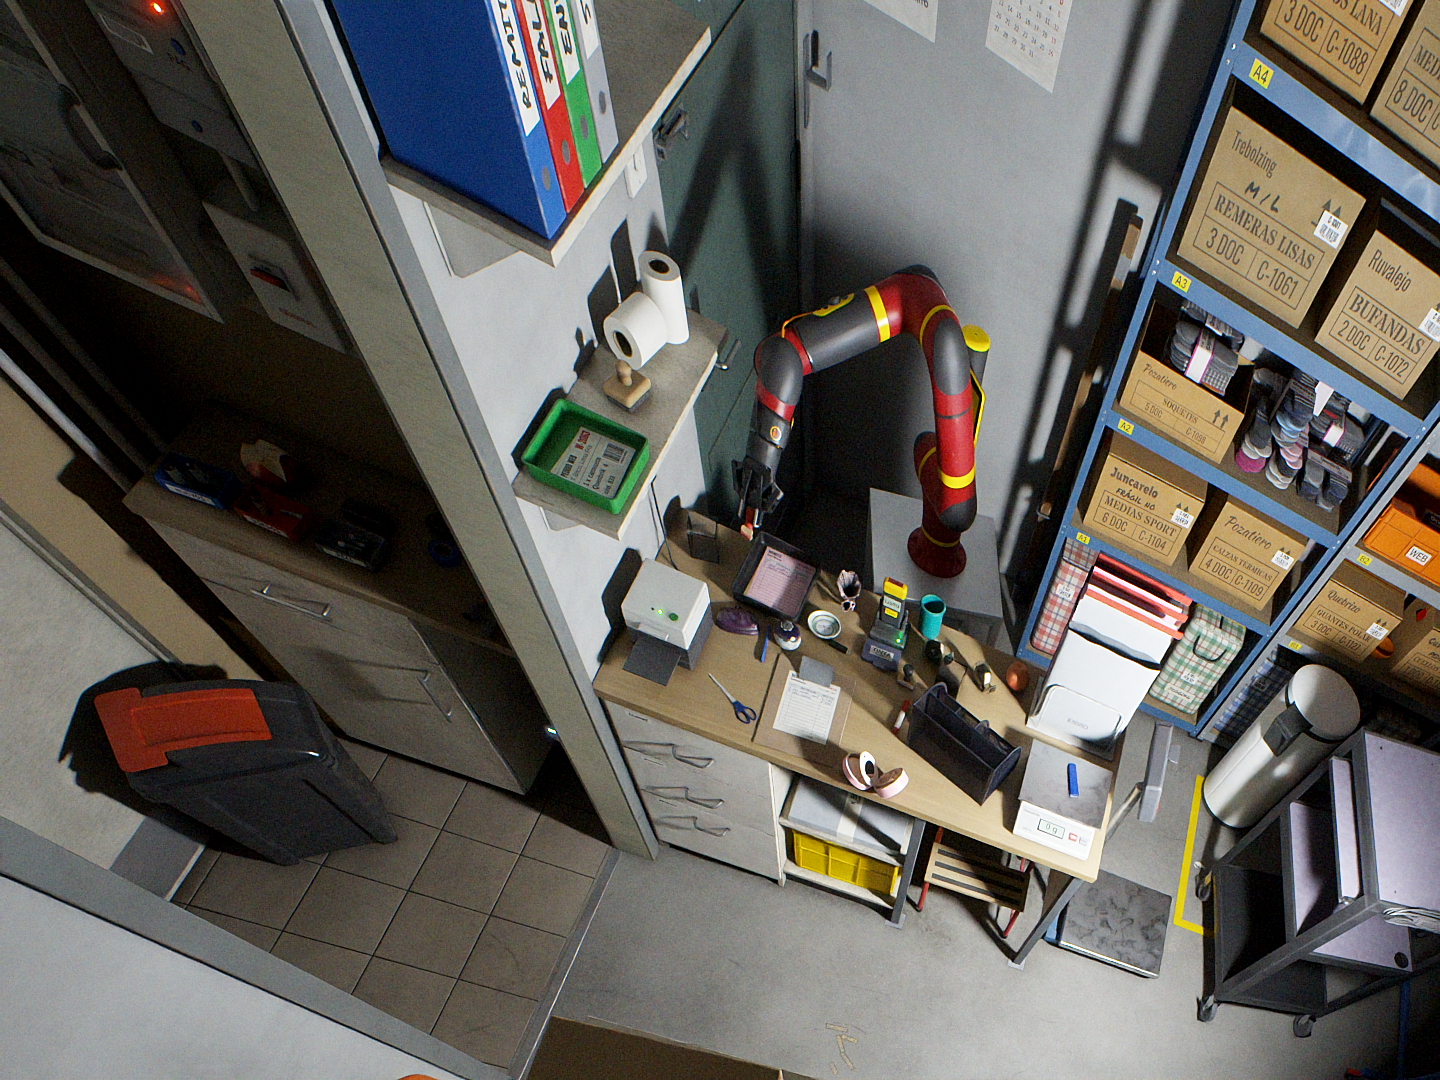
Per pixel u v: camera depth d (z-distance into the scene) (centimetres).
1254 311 196.0
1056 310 237.1
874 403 274.5
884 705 201.2
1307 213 179.3
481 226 94.5
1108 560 179.8
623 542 172.6
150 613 173.2
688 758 196.2
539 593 145.4
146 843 192.6
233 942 101.0
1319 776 241.6
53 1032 83.0
